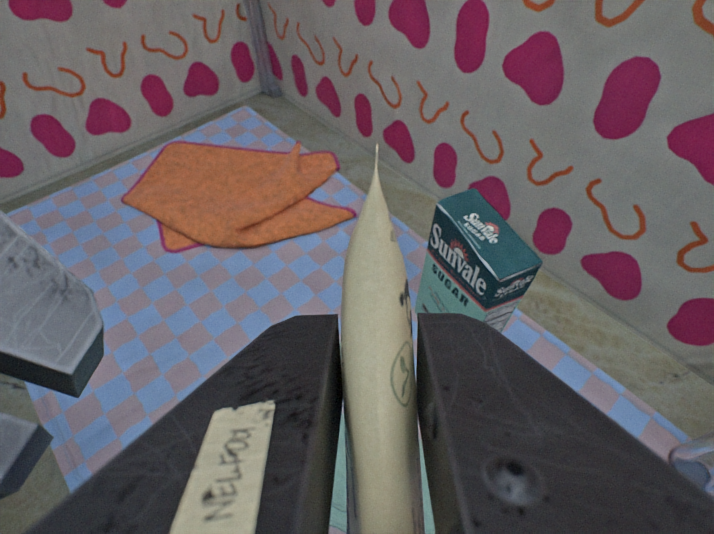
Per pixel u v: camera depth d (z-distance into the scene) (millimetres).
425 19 435
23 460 68
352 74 575
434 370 74
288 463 55
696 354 411
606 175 380
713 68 283
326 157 644
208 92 700
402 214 570
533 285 494
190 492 51
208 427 63
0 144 551
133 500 51
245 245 523
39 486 370
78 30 534
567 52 348
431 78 472
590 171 389
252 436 60
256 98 755
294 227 539
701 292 373
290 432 61
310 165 632
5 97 525
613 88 336
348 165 636
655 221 369
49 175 613
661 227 368
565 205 430
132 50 588
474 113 454
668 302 403
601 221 409
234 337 457
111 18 549
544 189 439
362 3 490
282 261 521
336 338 91
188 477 54
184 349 449
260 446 58
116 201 592
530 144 422
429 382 75
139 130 661
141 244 542
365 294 77
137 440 61
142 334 461
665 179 344
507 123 429
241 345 451
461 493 50
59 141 595
